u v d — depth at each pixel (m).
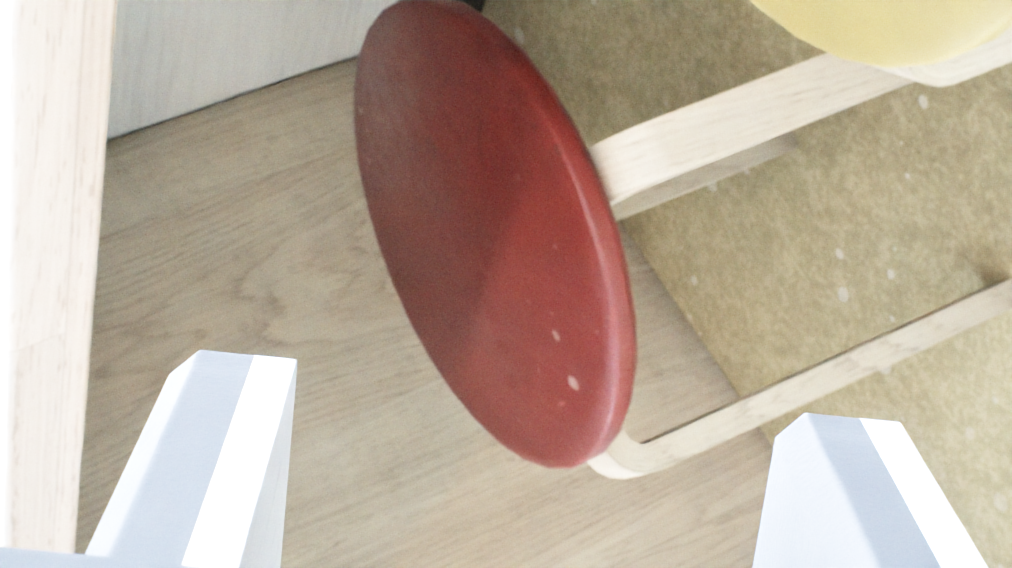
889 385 1.568
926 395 1.532
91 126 0.574
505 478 1.676
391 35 1.269
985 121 1.371
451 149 1.251
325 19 1.803
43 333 0.653
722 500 1.705
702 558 1.673
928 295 1.488
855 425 0.151
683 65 1.663
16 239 0.601
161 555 0.115
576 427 1.233
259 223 1.757
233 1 1.708
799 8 0.904
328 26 1.815
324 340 1.710
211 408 0.139
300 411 1.670
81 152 0.582
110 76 0.561
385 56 1.287
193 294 1.708
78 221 0.610
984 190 1.396
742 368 1.743
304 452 1.651
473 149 1.226
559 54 1.829
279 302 1.720
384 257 1.397
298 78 1.847
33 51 0.532
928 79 0.906
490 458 1.682
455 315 1.329
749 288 1.691
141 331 1.680
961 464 1.523
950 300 1.468
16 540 0.767
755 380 1.731
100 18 0.536
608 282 1.148
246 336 1.697
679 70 1.670
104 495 1.597
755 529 1.697
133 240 1.723
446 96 1.233
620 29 1.727
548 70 1.855
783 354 1.681
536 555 1.644
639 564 1.659
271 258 1.741
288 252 1.748
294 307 1.721
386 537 1.626
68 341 0.666
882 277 1.529
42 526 0.769
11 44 0.527
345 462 1.654
